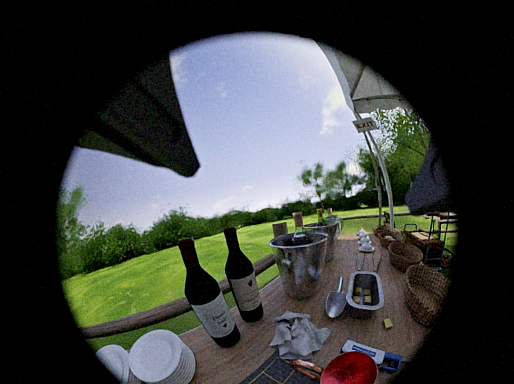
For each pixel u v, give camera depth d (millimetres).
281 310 294
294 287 317
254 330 234
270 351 160
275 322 251
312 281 295
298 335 165
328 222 594
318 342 147
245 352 164
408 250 198
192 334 212
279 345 168
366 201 13726
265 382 82
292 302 318
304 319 206
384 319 95
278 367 114
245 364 130
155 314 264
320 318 217
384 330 73
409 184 6659
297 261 283
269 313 292
